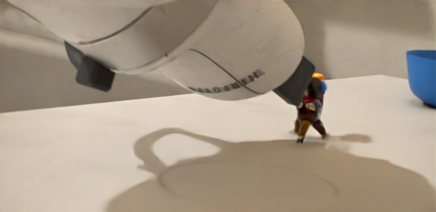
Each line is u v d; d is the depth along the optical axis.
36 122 0.404
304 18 0.712
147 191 0.308
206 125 0.425
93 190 0.304
